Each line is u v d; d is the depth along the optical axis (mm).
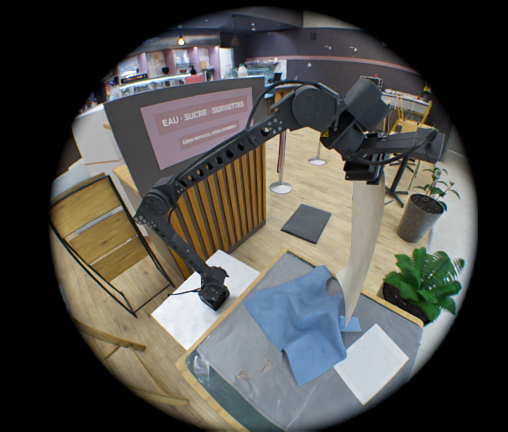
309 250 1771
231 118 1127
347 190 2552
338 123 319
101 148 1177
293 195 2476
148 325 1256
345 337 554
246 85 1105
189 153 1012
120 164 1264
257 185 1626
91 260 978
